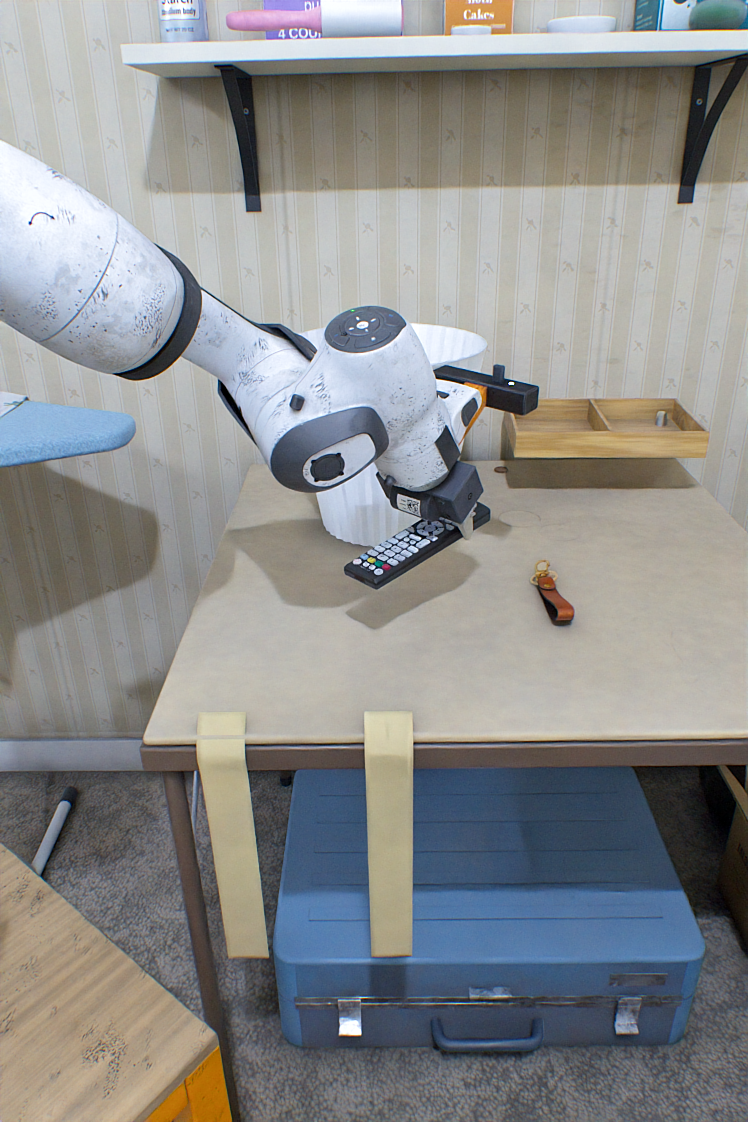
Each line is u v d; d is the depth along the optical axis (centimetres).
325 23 101.4
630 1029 117.2
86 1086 67.5
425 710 80.6
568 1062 120.7
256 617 97.3
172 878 153.1
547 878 126.0
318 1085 118.5
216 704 82.2
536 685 84.0
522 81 120.7
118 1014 73.2
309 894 124.4
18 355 139.9
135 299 56.8
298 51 100.5
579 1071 119.5
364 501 109.8
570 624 94.4
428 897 123.5
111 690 171.6
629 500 126.6
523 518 121.3
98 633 165.2
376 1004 117.9
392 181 127.1
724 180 126.5
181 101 122.3
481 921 119.4
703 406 142.8
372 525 111.5
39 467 149.1
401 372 71.3
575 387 141.5
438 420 78.1
